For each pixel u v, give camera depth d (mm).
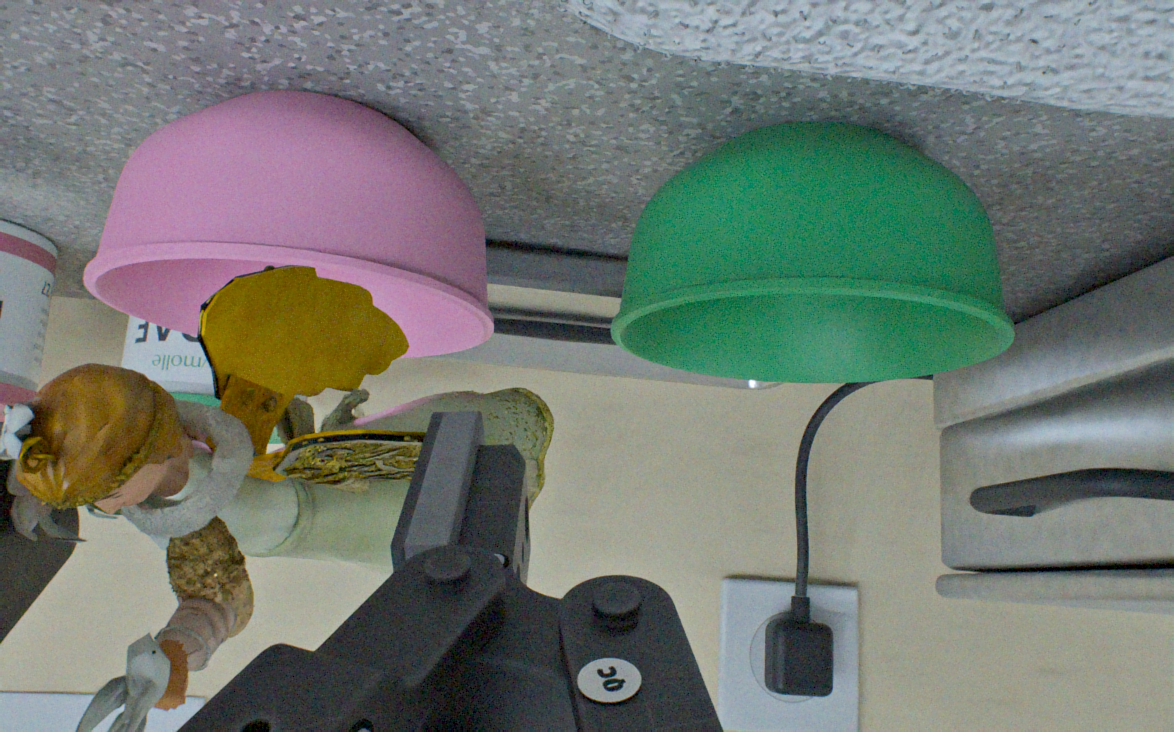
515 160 377
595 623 109
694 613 642
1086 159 352
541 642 114
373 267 299
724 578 645
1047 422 460
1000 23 232
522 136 357
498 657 113
